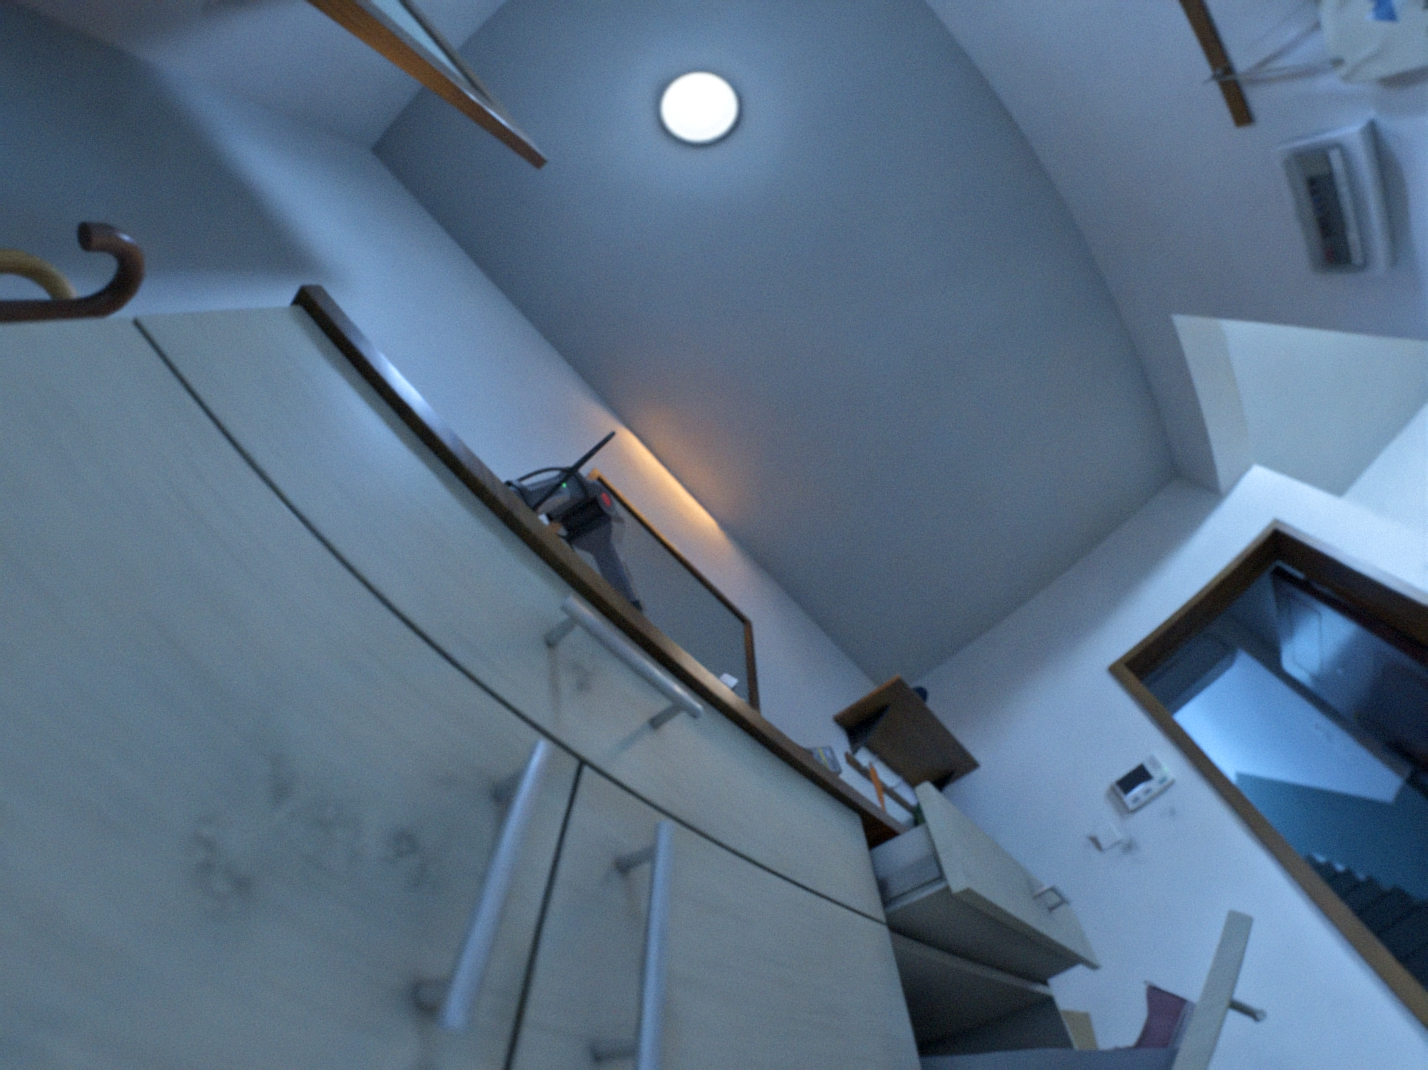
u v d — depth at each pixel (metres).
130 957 0.061
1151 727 1.525
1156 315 1.642
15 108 0.294
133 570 0.115
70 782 0.070
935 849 0.443
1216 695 3.121
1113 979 0.996
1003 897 0.433
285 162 0.893
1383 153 0.524
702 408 2.006
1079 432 2.098
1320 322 0.922
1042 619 2.320
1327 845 2.126
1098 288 1.820
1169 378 1.822
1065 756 1.722
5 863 0.050
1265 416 2.074
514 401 1.302
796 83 1.489
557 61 1.399
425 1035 0.106
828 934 0.319
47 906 0.053
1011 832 1.646
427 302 1.194
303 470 0.216
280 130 0.941
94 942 0.057
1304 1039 0.570
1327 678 1.569
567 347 1.876
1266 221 0.899
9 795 0.057
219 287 0.556
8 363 0.092
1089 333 1.905
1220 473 1.855
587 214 1.669
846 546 2.286
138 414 0.138
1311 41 0.506
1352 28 0.417
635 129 1.543
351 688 0.177
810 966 0.277
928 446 2.107
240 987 0.077
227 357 0.198
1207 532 1.863
